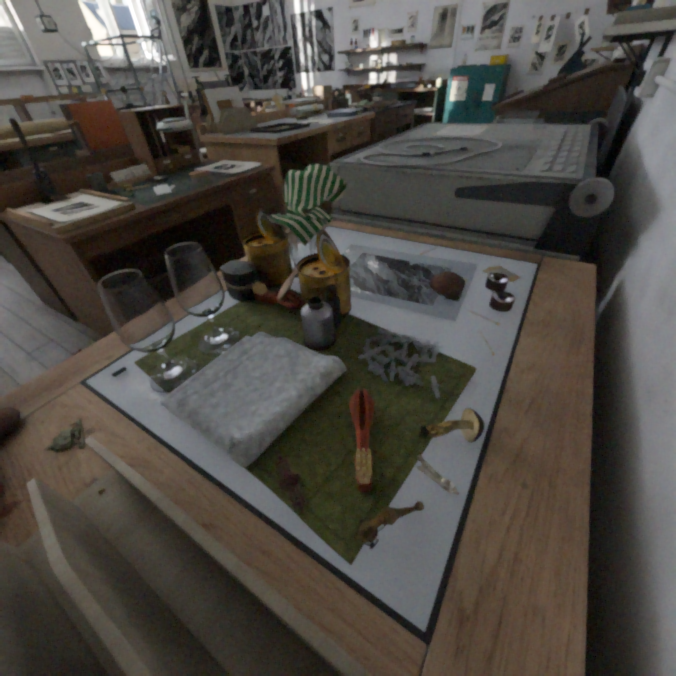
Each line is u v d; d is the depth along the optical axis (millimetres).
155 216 1647
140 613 175
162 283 2532
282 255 590
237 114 2431
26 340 2049
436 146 942
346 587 255
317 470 327
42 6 4870
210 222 2245
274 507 306
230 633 229
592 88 1614
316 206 614
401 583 255
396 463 328
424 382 410
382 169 797
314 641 126
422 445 342
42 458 361
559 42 4982
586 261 1038
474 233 769
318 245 449
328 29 6532
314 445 349
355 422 348
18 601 206
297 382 394
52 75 5168
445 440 350
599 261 857
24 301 2438
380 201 849
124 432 382
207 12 6856
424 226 825
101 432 384
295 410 365
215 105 2357
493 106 1857
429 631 232
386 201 840
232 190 1995
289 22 6842
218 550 153
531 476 314
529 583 250
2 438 378
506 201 693
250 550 279
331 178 640
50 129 1785
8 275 2807
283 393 384
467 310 530
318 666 214
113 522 292
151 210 1593
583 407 372
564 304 527
